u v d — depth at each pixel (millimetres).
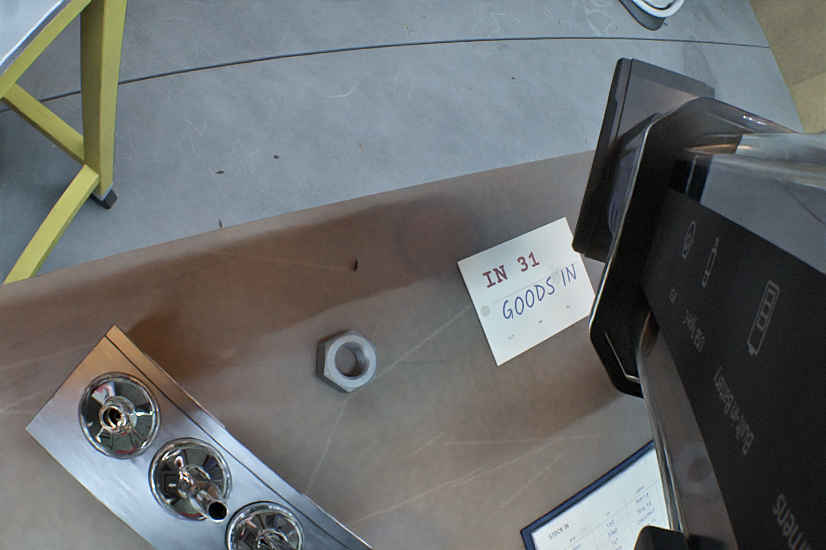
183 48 1232
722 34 2231
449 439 373
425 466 363
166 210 1158
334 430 344
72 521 268
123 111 1151
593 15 1837
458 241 404
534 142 1598
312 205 1295
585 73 1750
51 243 863
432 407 373
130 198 1129
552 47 1711
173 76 1212
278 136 1291
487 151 1523
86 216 1083
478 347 395
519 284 417
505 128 1564
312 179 1306
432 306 387
